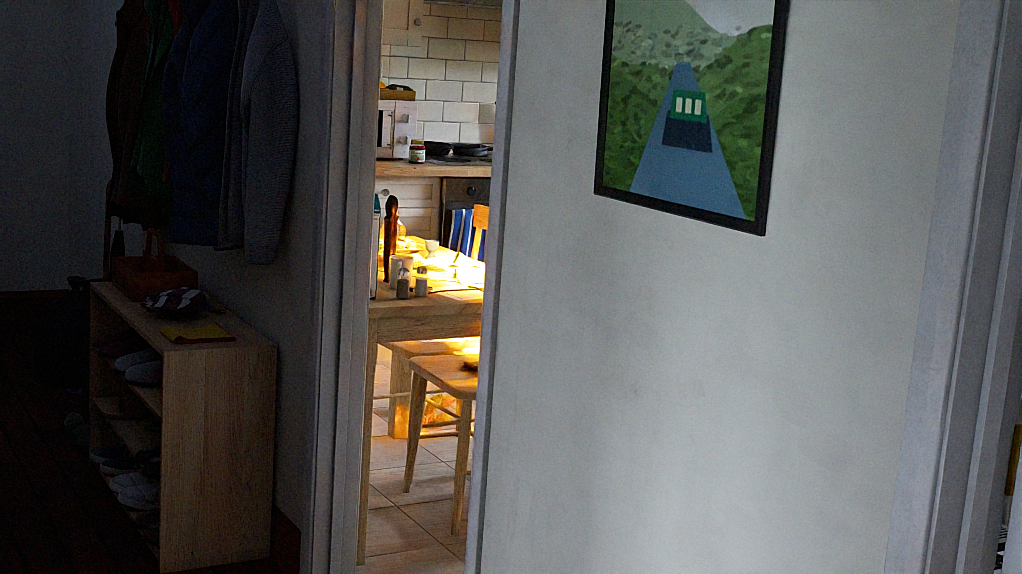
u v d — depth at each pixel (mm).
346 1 3075
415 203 5583
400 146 5684
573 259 2177
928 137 1493
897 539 1538
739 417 1809
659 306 1967
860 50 1583
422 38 6073
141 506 3716
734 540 1828
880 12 1552
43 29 5846
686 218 1900
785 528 1733
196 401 3376
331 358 3246
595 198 2112
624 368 2055
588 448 2157
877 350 1575
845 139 1610
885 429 1568
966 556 1526
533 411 2313
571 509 2211
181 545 3437
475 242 4634
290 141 3303
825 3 1633
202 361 3362
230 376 3409
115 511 3828
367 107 3157
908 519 1522
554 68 2210
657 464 1985
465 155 6052
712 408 1862
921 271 1510
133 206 4364
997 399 1496
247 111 3250
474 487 2494
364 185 3195
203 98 3402
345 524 3363
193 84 3399
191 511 3431
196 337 3422
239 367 3417
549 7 2217
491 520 2467
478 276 3896
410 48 6053
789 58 1694
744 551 1810
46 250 6049
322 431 3275
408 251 4259
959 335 1464
